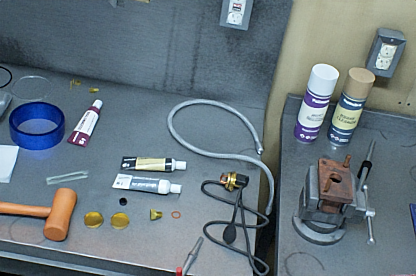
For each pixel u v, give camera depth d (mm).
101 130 1517
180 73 1627
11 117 1441
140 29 1554
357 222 1325
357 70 1496
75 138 1468
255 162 1481
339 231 1348
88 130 1486
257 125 1618
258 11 1482
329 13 1488
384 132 1671
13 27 1596
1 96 1534
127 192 1372
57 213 1241
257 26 1509
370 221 1315
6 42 1629
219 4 1483
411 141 1658
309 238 1330
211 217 1351
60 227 1217
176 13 1513
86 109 1570
